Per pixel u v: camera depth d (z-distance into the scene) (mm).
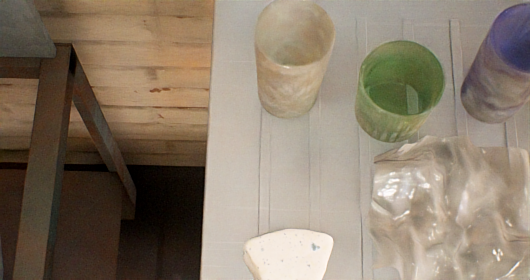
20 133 1624
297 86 811
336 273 841
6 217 1620
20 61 1126
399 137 874
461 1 962
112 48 1266
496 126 903
